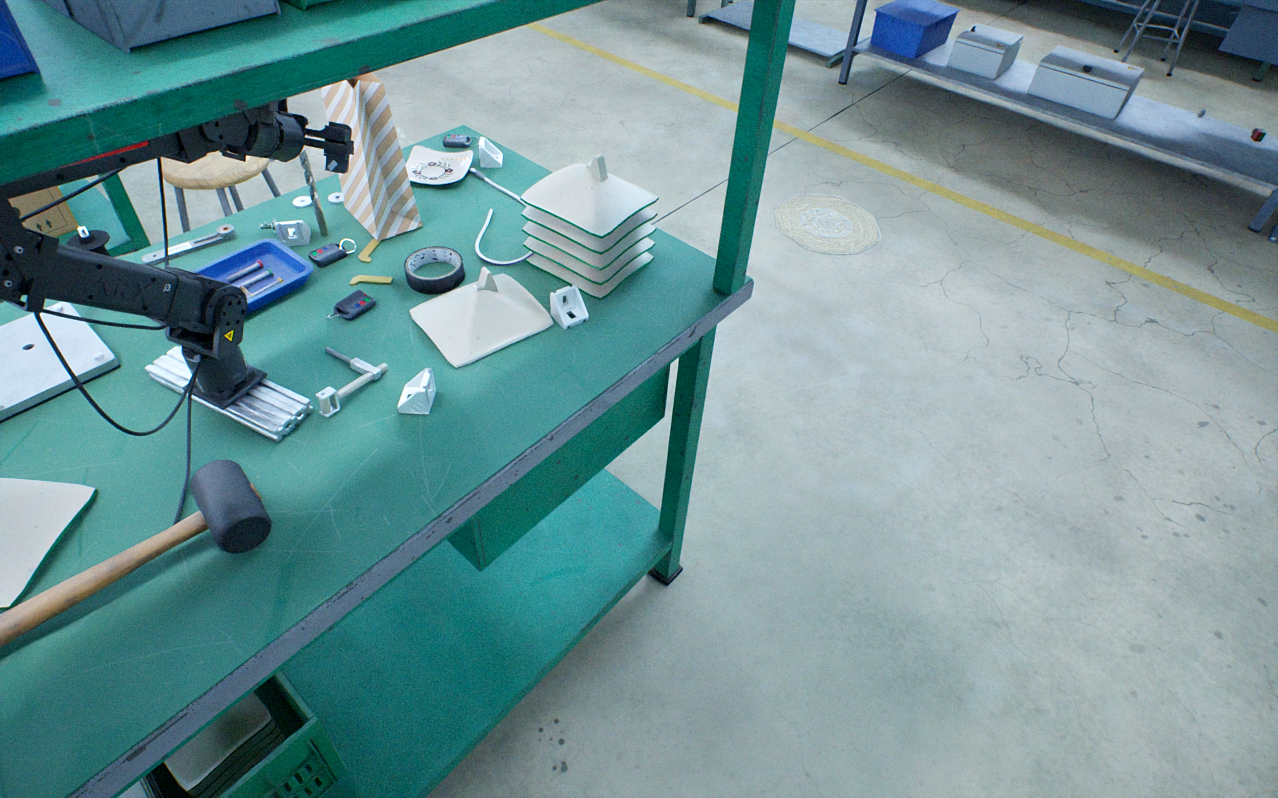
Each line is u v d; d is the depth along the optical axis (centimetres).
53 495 79.2
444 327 102.6
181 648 70.0
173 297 78.7
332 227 122.4
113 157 68.4
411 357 100.7
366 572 77.1
